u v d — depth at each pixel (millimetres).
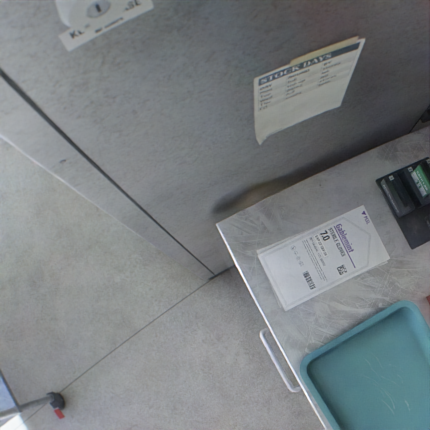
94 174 520
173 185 717
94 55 318
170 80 429
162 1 305
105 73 352
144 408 1847
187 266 1365
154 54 370
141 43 343
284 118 696
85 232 1779
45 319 1743
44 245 1735
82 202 1771
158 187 688
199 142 619
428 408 1110
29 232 1716
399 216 1076
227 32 401
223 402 1920
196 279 1891
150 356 1852
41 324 1739
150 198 711
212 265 1571
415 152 1102
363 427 1077
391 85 781
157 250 1852
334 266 1046
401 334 1094
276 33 449
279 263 1021
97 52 317
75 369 1777
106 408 1809
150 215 783
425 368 1107
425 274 1109
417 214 1096
